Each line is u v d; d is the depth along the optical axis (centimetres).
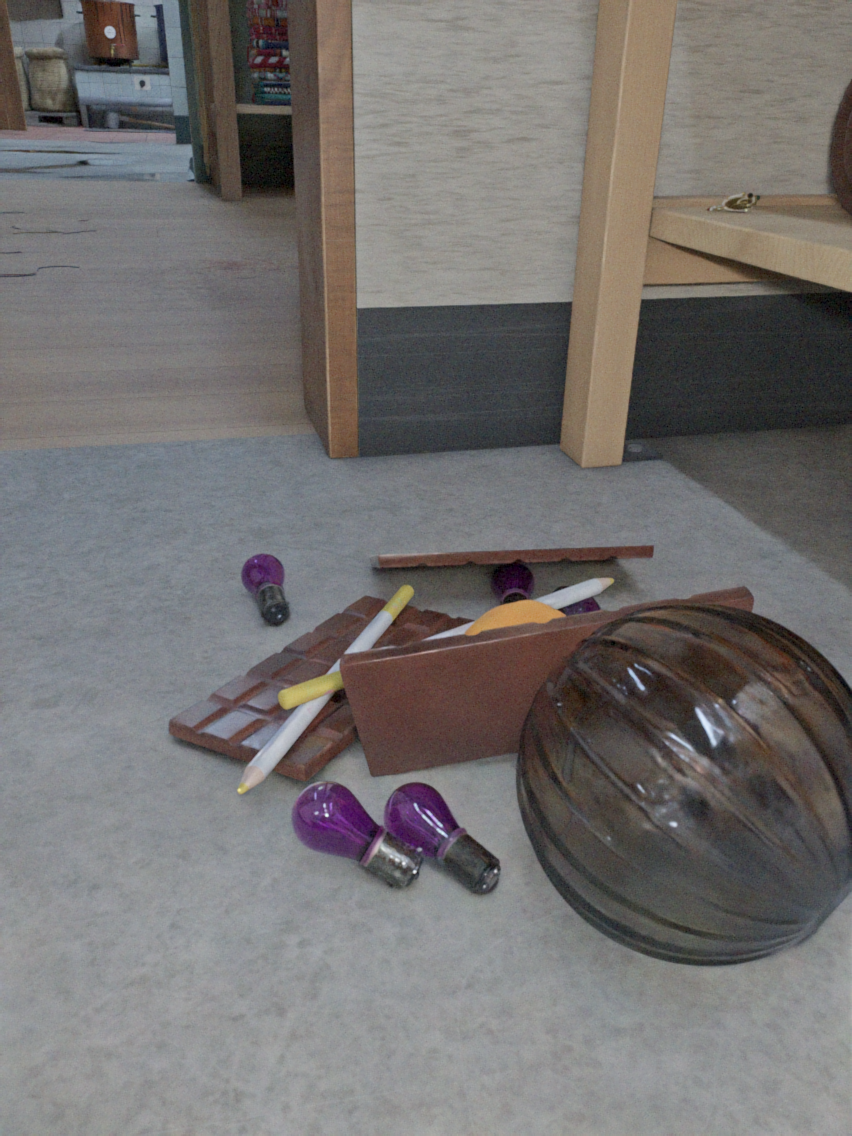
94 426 83.3
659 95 65.1
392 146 67.9
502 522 66.0
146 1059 28.7
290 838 37.3
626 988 31.3
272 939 32.8
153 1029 29.6
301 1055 28.9
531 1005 30.6
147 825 37.8
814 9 71.3
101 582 56.6
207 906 34.1
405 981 31.4
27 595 55.0
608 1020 30.2
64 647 49.9
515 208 72.0
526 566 59.8
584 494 71.1
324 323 72.4
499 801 39.5
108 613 53.2
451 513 67.3
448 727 38.8
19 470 73.2
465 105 68.0
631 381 80.8
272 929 33.2
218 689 44.4
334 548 61.6
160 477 72.5
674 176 74.0
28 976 31.3
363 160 67.9
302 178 76.4
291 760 38.8
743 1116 27.5
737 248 58.8
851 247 50.2
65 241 186.7
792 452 80.8
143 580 57.0
